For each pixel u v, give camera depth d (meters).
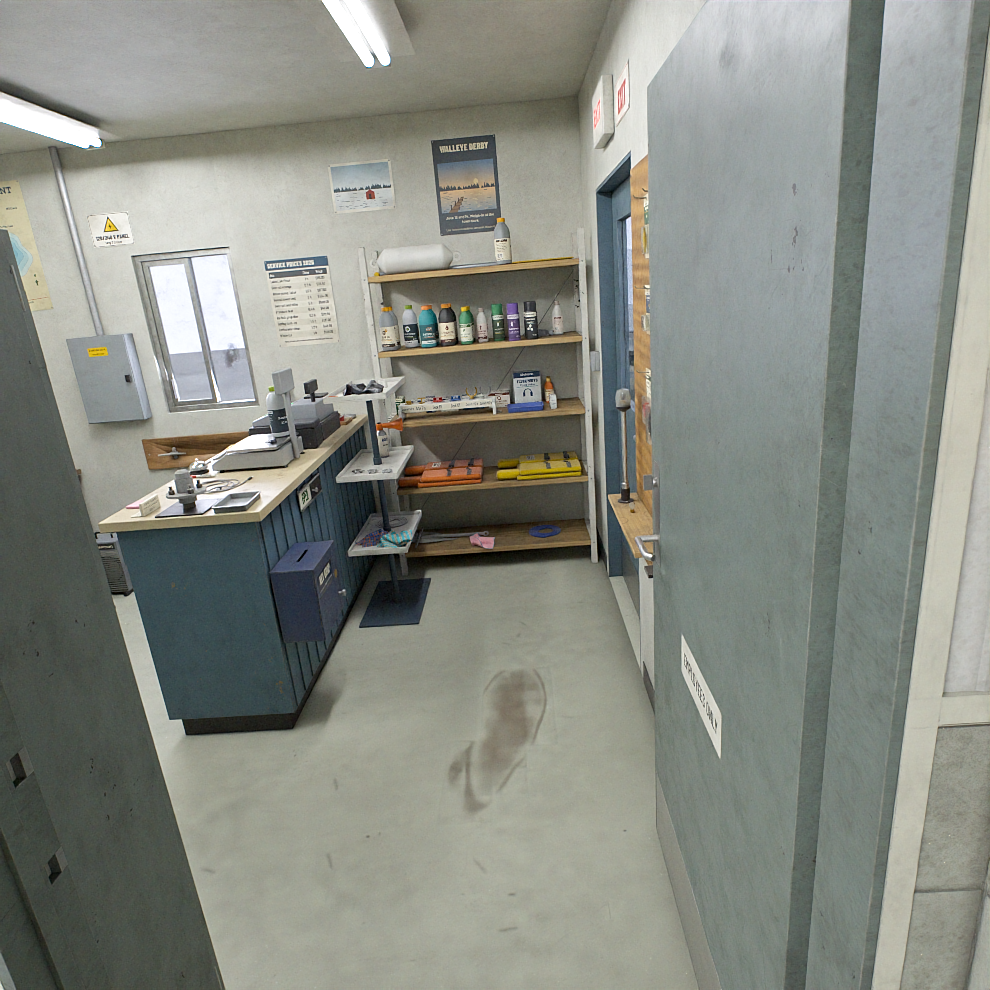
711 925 1.416
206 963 1.485
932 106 0.500
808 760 0.859
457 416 3.847
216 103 3.221
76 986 0.844
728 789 1.206
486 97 3.525
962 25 0.461
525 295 3.973
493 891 1.908
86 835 1.132
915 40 0.514
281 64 2.775
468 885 1.934
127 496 4.417
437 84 3.230
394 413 4.126
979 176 0.482
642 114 2.049
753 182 0.872
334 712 2.803
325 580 2.621
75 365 4.047
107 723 1.208
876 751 0.657
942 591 0.583
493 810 2.204
